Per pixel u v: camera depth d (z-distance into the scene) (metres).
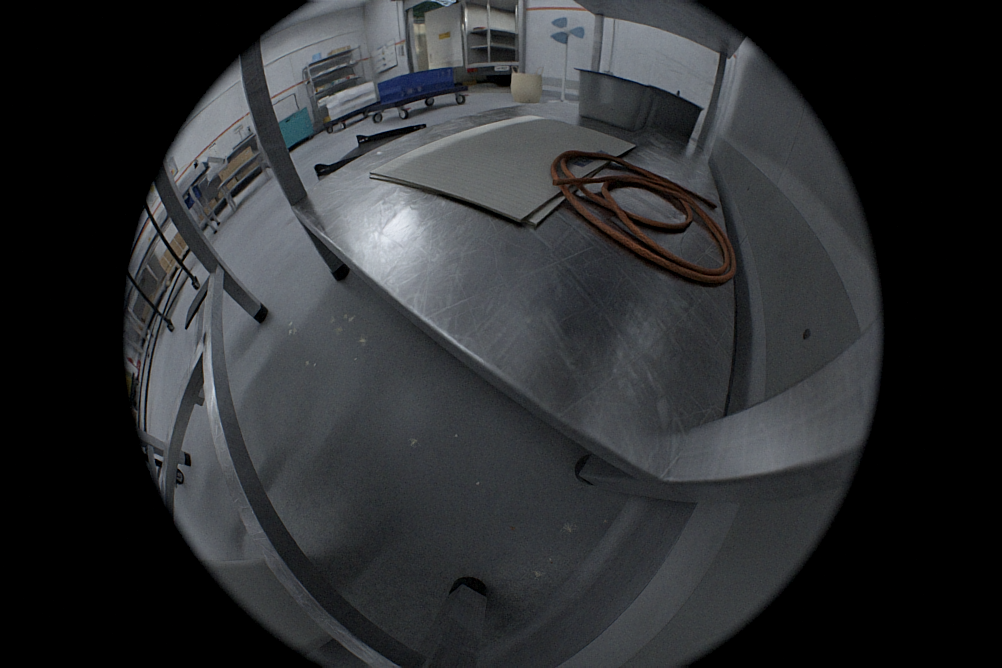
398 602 0.168
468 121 0.418
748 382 0.182
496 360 0.134
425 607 0.169
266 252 0.572
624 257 0.175
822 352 0.064
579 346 0.137
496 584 0.202
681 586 0.077
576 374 0.129
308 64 1.142
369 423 0.318
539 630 0.139
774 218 0.177
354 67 2.111
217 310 0.183
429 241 0.184
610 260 0.173
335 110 1.749
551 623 0.144
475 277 0.163
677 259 0.170
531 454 0.302
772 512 0.051
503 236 0.184
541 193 0.210
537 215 0.195
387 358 0.372
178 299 0.576
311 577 0.062
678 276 0.167
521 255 0.173
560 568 0.213
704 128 0.550
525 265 0.168
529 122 0.384
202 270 0.664
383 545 0.223
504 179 0.225
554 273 0.165
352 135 1.461
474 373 0.360
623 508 0.253
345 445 0.297
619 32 0.826
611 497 0.264
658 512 0.201
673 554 0.123
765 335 0.176
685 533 0.134
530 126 0.362
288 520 0.207
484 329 0.143
